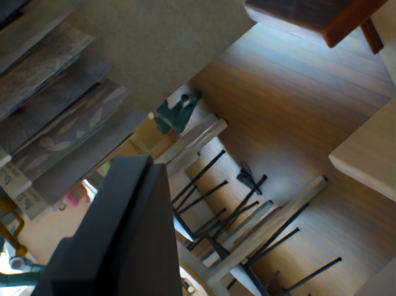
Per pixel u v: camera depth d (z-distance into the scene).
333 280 5.502
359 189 3.921
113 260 0.110
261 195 5.500
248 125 4.657
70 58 2.031
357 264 4.798
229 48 4.039
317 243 5.190
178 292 0.144
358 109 3.306
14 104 2.004
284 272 6.589
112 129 2.219
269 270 7.026
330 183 4.201
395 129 0.726
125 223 0.120
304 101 3.718
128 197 0.124
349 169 0.722
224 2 2.472
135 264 0.116
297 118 3.941
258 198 5.622
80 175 2.137
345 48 3.030
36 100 2.154
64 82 2.145
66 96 2.098
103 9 2.317
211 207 7.190
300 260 5.870
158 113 4.947
